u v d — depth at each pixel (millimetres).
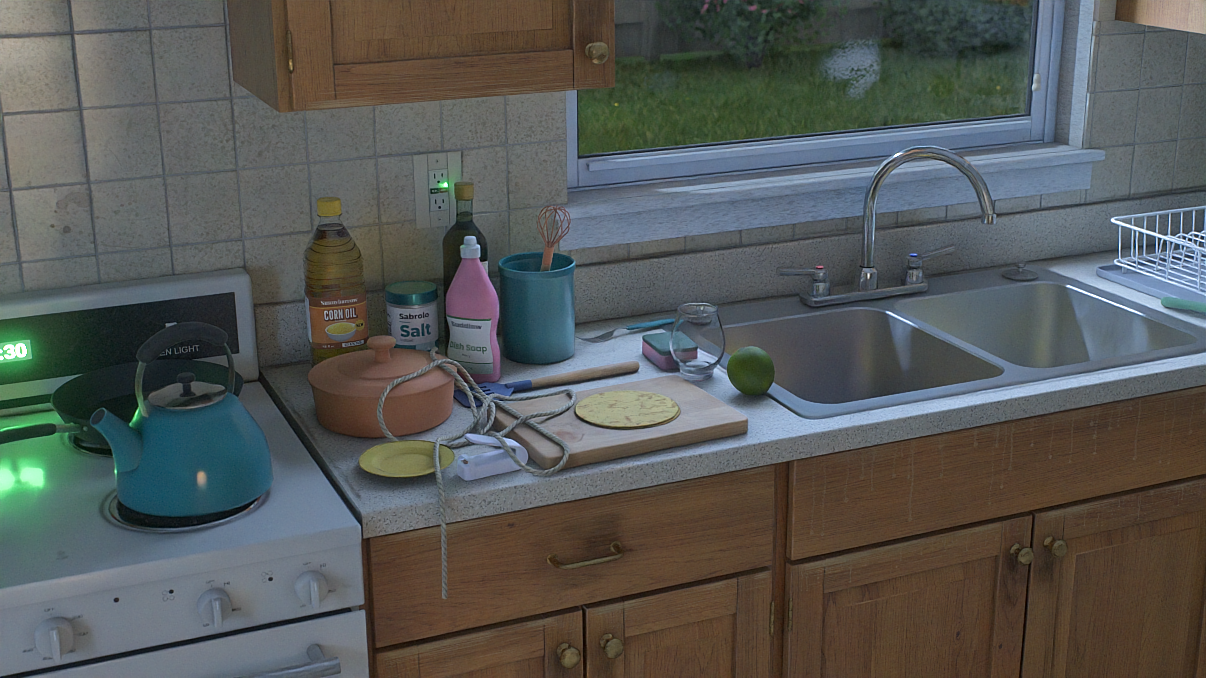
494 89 2241
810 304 2836
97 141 2367
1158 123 3181
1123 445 2564
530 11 2231
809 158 2985
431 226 2613
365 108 2517
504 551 2153
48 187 2358
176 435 1978
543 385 2452
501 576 2162
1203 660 2789
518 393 2432
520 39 2241
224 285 2445
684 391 2371
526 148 2647
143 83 2370
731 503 2283
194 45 2384
